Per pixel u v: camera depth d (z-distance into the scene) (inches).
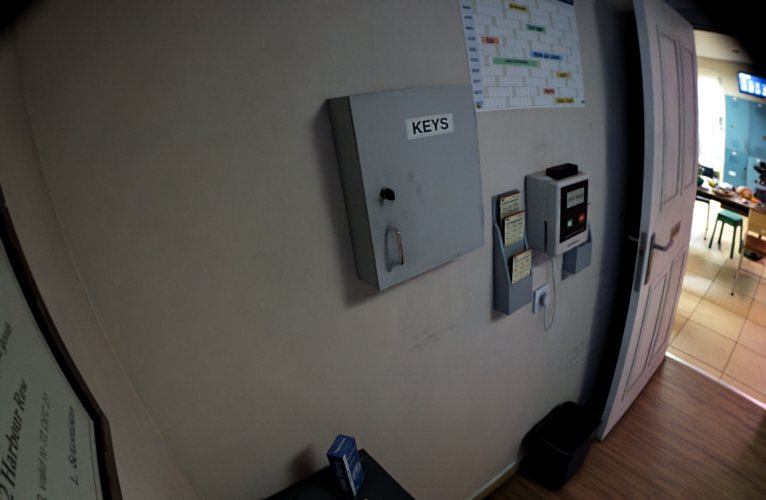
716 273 116.24
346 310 35.91
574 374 69.21
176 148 23.38
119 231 23.40
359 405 41.25
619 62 45.30
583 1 36.82
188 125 23.15
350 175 29.25
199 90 22.49
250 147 26.07
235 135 25.15
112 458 11.88
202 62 21.70
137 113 20.96
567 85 40.54
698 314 98.75
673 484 58.38
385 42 27.60
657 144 42.72
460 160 32.14
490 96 35.12
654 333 68.53
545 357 59.61
